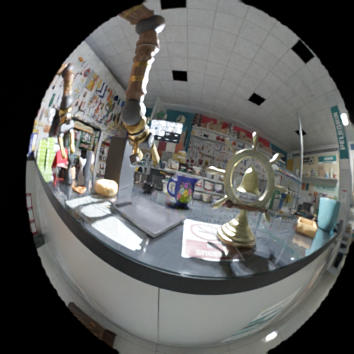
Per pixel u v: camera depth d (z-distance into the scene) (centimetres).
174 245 23.4
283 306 22.1
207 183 357.8
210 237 30.8
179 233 29.6
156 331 19.8
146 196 56.7
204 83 322.9
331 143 172.6
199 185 356.4
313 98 114.3
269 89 228.4
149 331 20.0
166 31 106.8
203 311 18.5
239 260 21.0
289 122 319.4
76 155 195.8
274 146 587.8
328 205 34.3
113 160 45.0
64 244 16.6
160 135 451.6
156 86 367.7
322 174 253.2
